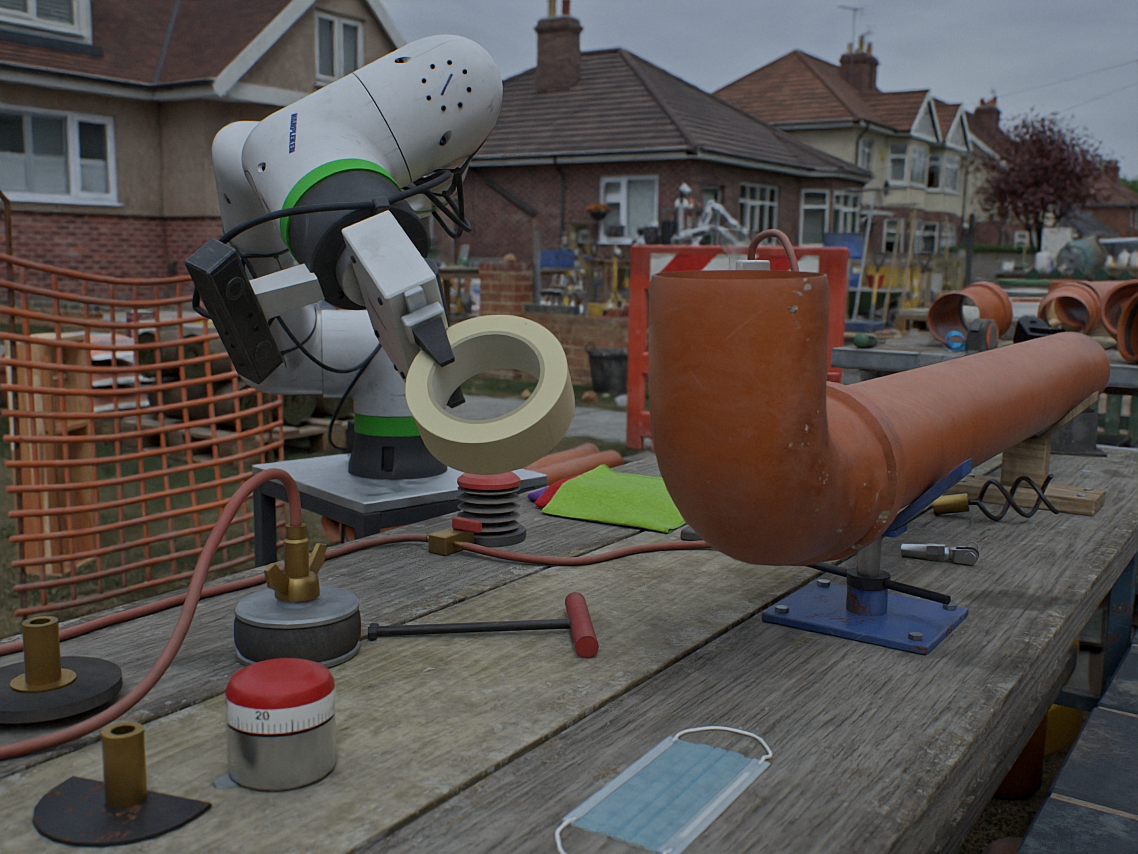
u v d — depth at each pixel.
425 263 0.792
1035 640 0.907
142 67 15.511
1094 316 2.577
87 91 14.660
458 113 0.943
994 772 1.335
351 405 5.553
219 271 0.807
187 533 3.141
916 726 0.737
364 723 0.729
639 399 5.086
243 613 0.820
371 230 0.819
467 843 0.583
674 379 0.662
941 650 0.881
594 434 6.007
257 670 0.651
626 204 24.156
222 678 0.801
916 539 1.227
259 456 4.964
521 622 0.898
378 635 0.889
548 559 1.097
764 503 0.672
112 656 0.840
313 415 5.685
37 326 11.965
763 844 0.587
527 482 1.733
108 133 15.122
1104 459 1.738
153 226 15.823
